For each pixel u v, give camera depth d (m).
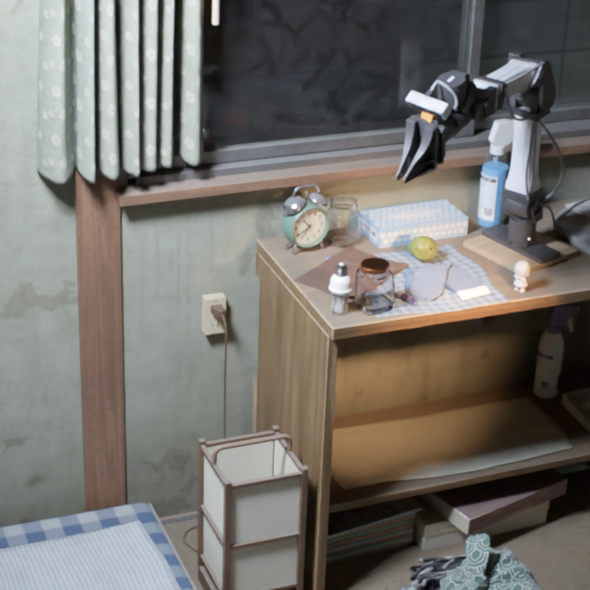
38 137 3.234
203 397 3.703
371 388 3.881
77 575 3.427
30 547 3.514
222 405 3.734
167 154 3.318
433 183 3.678
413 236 3.548
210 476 3.409
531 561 3.708
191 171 3.422
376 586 3.600
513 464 3.689
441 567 3.432
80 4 3.080
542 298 3.340
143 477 3.741
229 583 3.393
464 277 3.382
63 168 3.213
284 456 3.438
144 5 3.130
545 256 3.461
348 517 3.669
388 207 3.621
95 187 3.340
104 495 3.707
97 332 3.501
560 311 3.885
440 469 3.650
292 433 3.493
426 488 3.593
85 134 3.206
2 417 3.520
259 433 3.472
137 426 3.669
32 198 3.309
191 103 3.279
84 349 3.508
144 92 3.226
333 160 3.543
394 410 3.895
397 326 3.227
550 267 3.469
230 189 3.423
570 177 3.823
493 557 3.103
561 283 3.397
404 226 3.527
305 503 3.372
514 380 4.047
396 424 3.828
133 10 3.099
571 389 4.023
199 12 3.165
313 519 3.439
